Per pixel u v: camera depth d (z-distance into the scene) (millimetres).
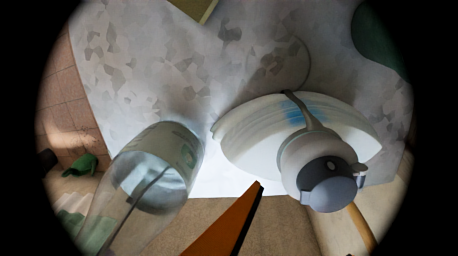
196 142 190
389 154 192
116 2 153
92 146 1335
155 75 182
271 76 171
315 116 119
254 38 158
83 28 166
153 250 726
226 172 226
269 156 125
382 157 195
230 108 189
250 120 150
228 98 185
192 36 163
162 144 151
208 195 246
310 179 89
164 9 154
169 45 168
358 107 174
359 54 152
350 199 85
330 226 539
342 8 138
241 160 127
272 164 127
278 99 162
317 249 633
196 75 178
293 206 861
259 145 122
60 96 1173
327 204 86
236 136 143
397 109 168
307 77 168
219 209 917
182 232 808
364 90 166
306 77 168
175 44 167
